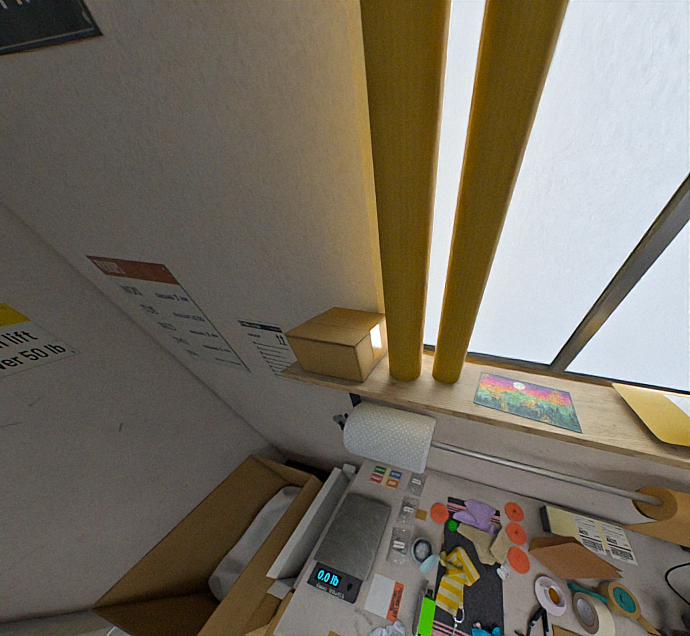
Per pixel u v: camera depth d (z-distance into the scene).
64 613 0.855
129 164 0.399
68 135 0.392
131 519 0.986
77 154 0.413
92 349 0.768
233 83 0.282
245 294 0.563
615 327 0.475
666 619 0.703
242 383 0.998
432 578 0.763
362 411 0.601
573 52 0.274
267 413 1.208
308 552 1.146
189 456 1.159
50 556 0.787
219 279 0.550
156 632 0.788
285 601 1.147
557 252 0.427
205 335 0.768
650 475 0.640
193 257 0.521
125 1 0.257
